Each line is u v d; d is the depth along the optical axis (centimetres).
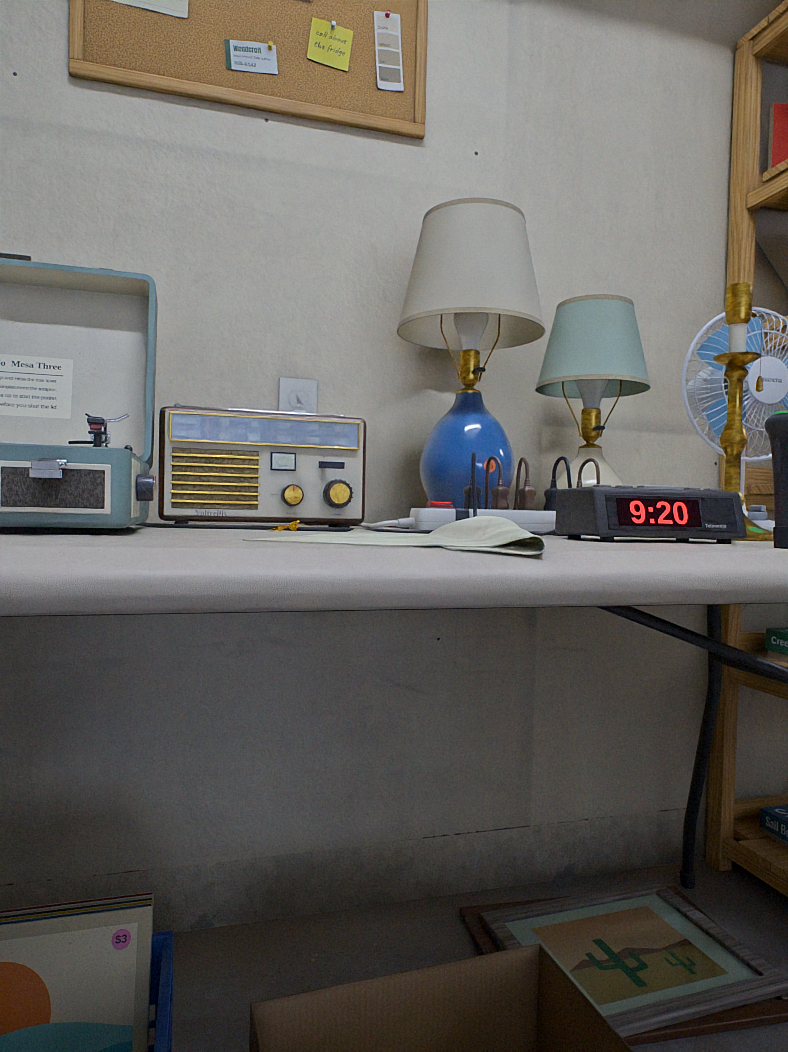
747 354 95.2
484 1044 93.7
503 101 136.7
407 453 133.6
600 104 142.6
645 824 151.3
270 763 128.3
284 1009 84.5
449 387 135.5
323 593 48.0
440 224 110.6
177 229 120.8
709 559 59.4
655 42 145.6
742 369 96.7
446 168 133.9
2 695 115.6
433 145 133.0
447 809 138.3
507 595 51.9
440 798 137.9
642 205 146.1
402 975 89.5
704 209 150.3
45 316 94.9
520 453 140.2
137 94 118.3
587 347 117.0
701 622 153.6
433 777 137.3
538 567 53.4
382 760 134.3
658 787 151.9
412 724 135.7
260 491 96.6
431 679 136.5
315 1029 86.0
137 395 96.5
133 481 66.9
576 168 141.5
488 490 103.6
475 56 134.8
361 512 100.8
